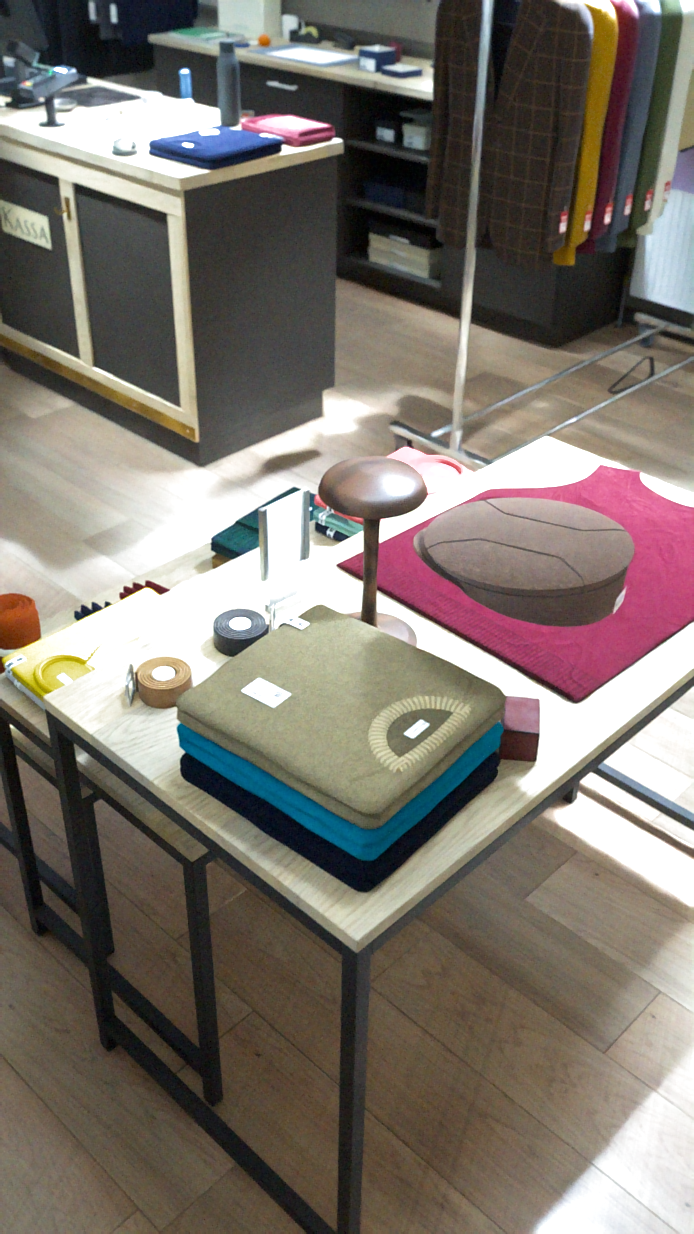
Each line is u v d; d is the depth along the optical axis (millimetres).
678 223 4684
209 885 2449
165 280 3695
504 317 5020
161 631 2031
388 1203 1900
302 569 1967
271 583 1930
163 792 1527
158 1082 1995
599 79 3182
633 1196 1915
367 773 1342
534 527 1474
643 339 4711
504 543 1441
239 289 3773
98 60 6297
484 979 2263
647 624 1833
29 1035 2146
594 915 2398
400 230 5227
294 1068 2100
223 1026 2168
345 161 5241
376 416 4327
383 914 1360
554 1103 2050
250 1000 2216
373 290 5443
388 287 5420
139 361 3976
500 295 4913
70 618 2468
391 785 1329
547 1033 2166
